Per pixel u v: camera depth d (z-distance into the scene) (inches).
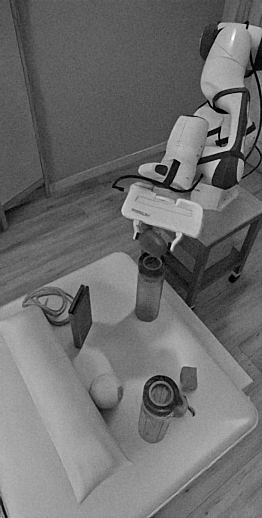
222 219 58.74
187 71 94.25
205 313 72.25
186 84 97.01
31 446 33.70
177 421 35.55
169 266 69.33
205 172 34.77
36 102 76.37
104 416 35.63
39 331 35.88
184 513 50.78
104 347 40.43
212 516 50.67
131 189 34.79
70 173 94.44
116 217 89.44
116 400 34.50
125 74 84.25
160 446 34.05
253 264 80.97
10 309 43.33
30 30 66.62
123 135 96.23
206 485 53.04
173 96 97.19
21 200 90.56
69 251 81.75
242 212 60.00
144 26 79.03
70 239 84.15
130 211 33.94
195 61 93.57
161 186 32.50
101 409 36.05
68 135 86.37
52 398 31.92
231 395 37.46
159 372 38.74
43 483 31.83
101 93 83.94
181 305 50.76
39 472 32.36
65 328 41.81
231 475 53.98
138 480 32.21
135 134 98.43
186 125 32.36
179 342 41.16
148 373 38.63
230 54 34.95
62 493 31.38
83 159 93.84
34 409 35.85
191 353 40.33
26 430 34.58
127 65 82.98
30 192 90.53
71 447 30.06
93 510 30.69
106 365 39.06
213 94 35.95
